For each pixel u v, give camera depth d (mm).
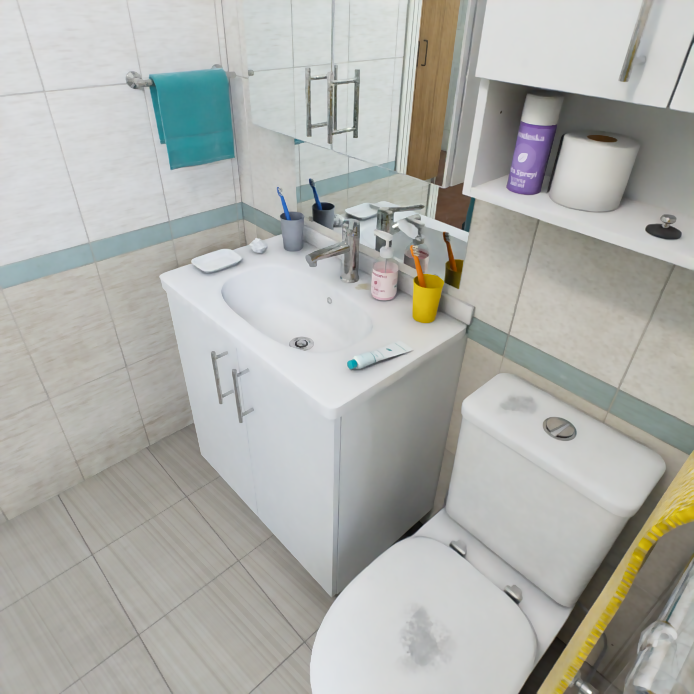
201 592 1530
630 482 925
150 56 1373
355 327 1320
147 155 1485
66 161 1346
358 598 1074
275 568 1598
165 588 1537
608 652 1323
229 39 1477
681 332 882
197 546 1652
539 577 1127
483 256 1123
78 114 1316
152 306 1722
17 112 1226
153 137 1476
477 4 804
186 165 1488
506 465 1058
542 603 1124
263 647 1410
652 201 820
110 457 1884
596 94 654
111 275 1572
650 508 1063
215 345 1302
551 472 967
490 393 1114
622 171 752
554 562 1071
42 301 1464
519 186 839
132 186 1495
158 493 1815
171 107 1383
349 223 1263
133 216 1537
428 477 1501
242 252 1502
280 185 1575
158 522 1719
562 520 1004
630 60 576
